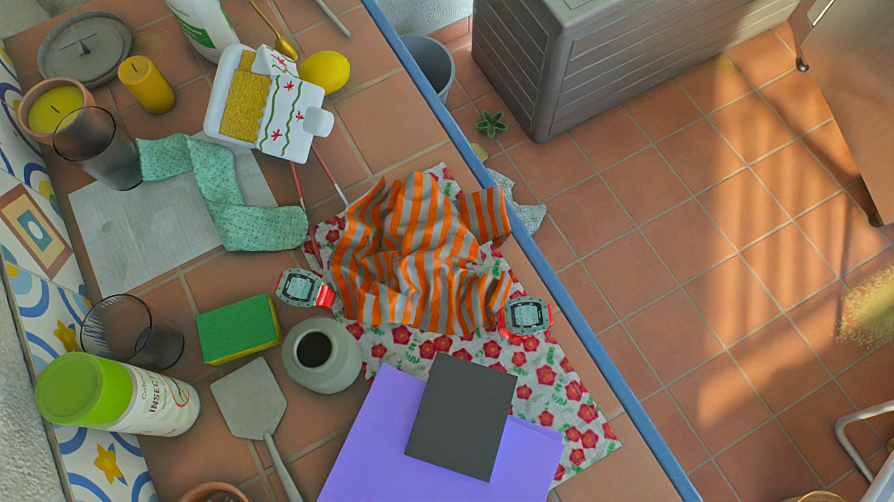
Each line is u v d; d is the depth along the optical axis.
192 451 0.664
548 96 1.550
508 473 0.630
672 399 1.525
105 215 0.771
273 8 0.890
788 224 1.690
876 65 1.529
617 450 0.655
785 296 1.614
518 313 0.634
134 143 0.811
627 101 1.849
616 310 1.611
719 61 1.897
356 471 0.634
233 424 0.671
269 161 0.795
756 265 1.648
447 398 0.647
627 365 1.558
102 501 0.544
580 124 1.823
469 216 0.746
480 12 1.665
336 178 0.784
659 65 1.717
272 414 0.674
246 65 0.720
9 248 0.608
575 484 0.643
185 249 0.752
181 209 0.772
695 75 1.879
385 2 1.650
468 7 1.850
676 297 1.620
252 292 0.730
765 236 1.680
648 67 1.690
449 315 0.692
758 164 1.761
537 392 0.678
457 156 0.792
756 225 1.691
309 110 0.699
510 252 0.741
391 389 0.664
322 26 0.875
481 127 1.789
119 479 0.590
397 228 0.699
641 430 0.662
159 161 0.786
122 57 0.859
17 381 0.526
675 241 1.679
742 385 1.532
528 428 0.646
